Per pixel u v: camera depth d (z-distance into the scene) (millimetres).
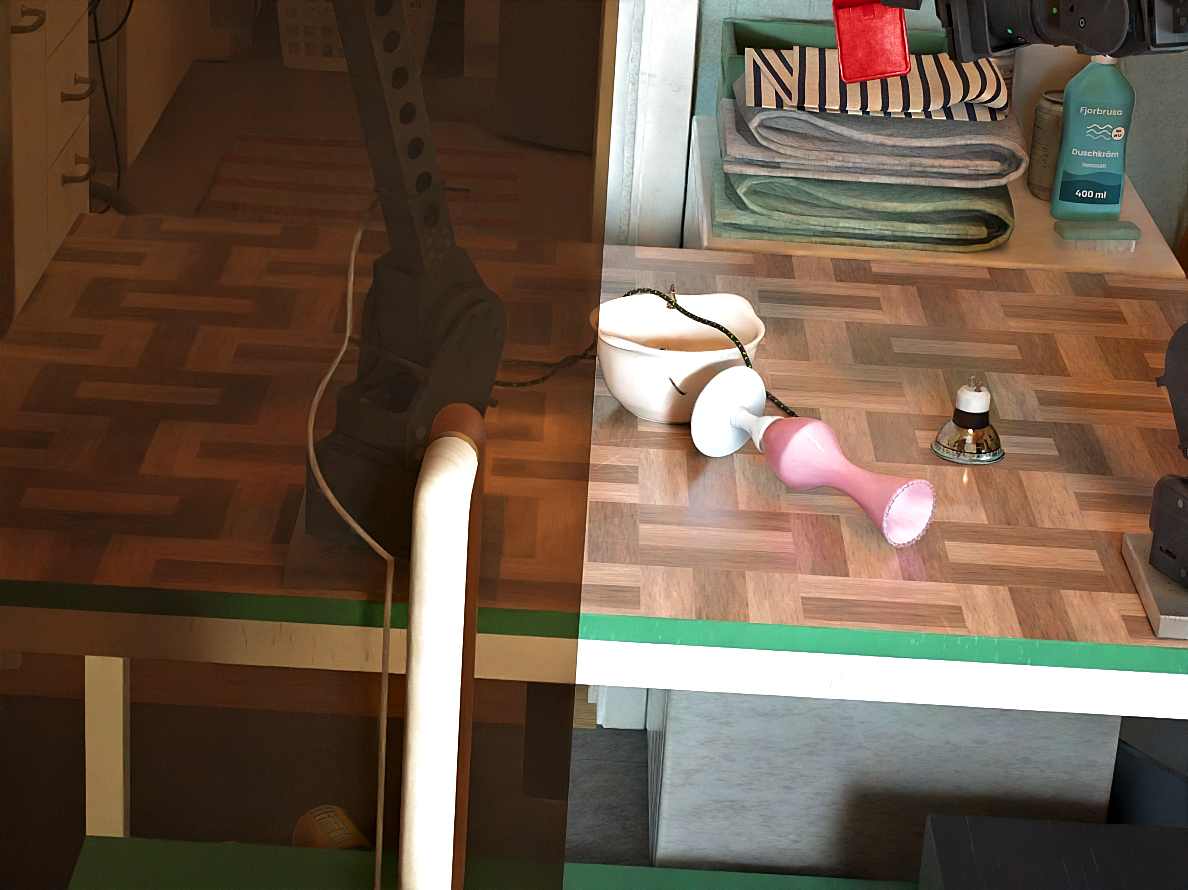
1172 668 1967
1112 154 3023
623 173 3510
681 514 2128
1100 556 2101
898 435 2309
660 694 3310
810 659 1978
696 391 2268
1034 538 2126
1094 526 2155
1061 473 2253
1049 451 2296
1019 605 2010
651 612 1962
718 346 2364
